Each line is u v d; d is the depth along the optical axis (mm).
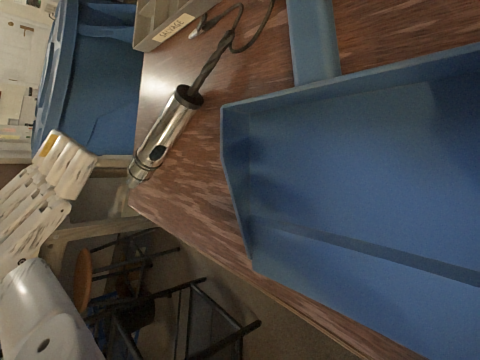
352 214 108
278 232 133
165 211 236
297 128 136
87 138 866
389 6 112
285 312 968
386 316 96
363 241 103
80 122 815
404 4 107
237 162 152
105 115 865
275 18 164
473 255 80
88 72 788
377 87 104
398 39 107
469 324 79
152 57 317
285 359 944
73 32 762
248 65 177
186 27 258
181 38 263
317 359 859
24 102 3039
